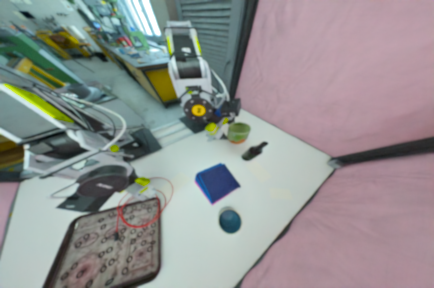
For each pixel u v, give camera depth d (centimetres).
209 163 48.9
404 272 14.8
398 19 22.5
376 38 25.5
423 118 27.6
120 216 35.0
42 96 22.8
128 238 32.1
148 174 45.2
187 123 63.5
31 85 19.8
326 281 18.7
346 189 33.6
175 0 63.9
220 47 63.9
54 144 16.6
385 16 23.2
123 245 31.1
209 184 40.6
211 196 37.8
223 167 44.7
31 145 15.7
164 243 31.5
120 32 213.7
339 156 48.3
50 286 26.1
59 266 28.3
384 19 23.5
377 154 36.1
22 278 27.1
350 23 26.5
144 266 28.6
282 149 54.6
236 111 23.4
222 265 28.8
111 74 321.5
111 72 332.8
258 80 54.4
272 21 36.7
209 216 35.9
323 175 45.7
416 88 25.9
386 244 18.3
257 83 55.9
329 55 32.2
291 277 21.8
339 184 37.3
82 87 92.6
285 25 34.8
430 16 20.1
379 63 27.0
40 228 33.4
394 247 17.5
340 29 28.0
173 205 37.9
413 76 25.2
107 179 16.8
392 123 31.9
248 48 47.9
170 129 63.3
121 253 30.1
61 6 361.1
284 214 36.5
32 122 16.3
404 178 26.2
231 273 27.9
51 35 358.7
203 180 41.5
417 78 25.1
